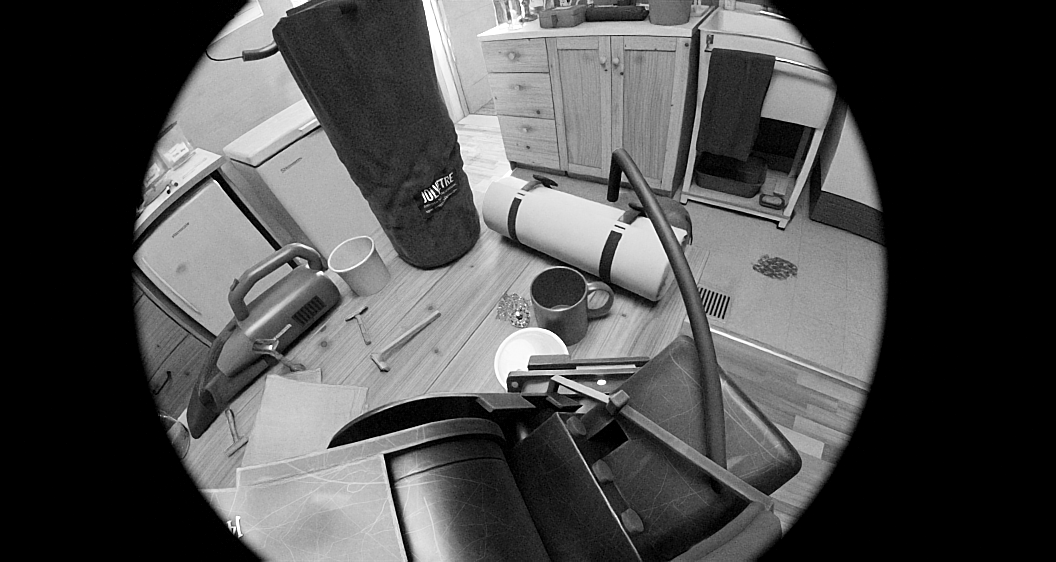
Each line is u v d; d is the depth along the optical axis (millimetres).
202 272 1263
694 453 84
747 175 1683
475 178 2366
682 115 1404
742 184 1529
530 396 125
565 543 96
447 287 636
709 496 86
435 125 513
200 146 1485
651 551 87
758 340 1180
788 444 80
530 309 562
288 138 1361
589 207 537
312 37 351
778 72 1059
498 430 103
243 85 1553
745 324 1235
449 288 633
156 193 1107
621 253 477
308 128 1388
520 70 1710
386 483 72
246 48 1482
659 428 94
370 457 76
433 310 604
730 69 1102
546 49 1537
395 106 451
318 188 1557
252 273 528
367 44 387
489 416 122
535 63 1632
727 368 1141
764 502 67
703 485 88
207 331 1457
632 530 88
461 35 2788
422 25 447
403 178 526
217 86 1443
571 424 112
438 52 2683
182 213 1133
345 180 1659
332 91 406
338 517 64
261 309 554
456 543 68
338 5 341
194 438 498
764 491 79
